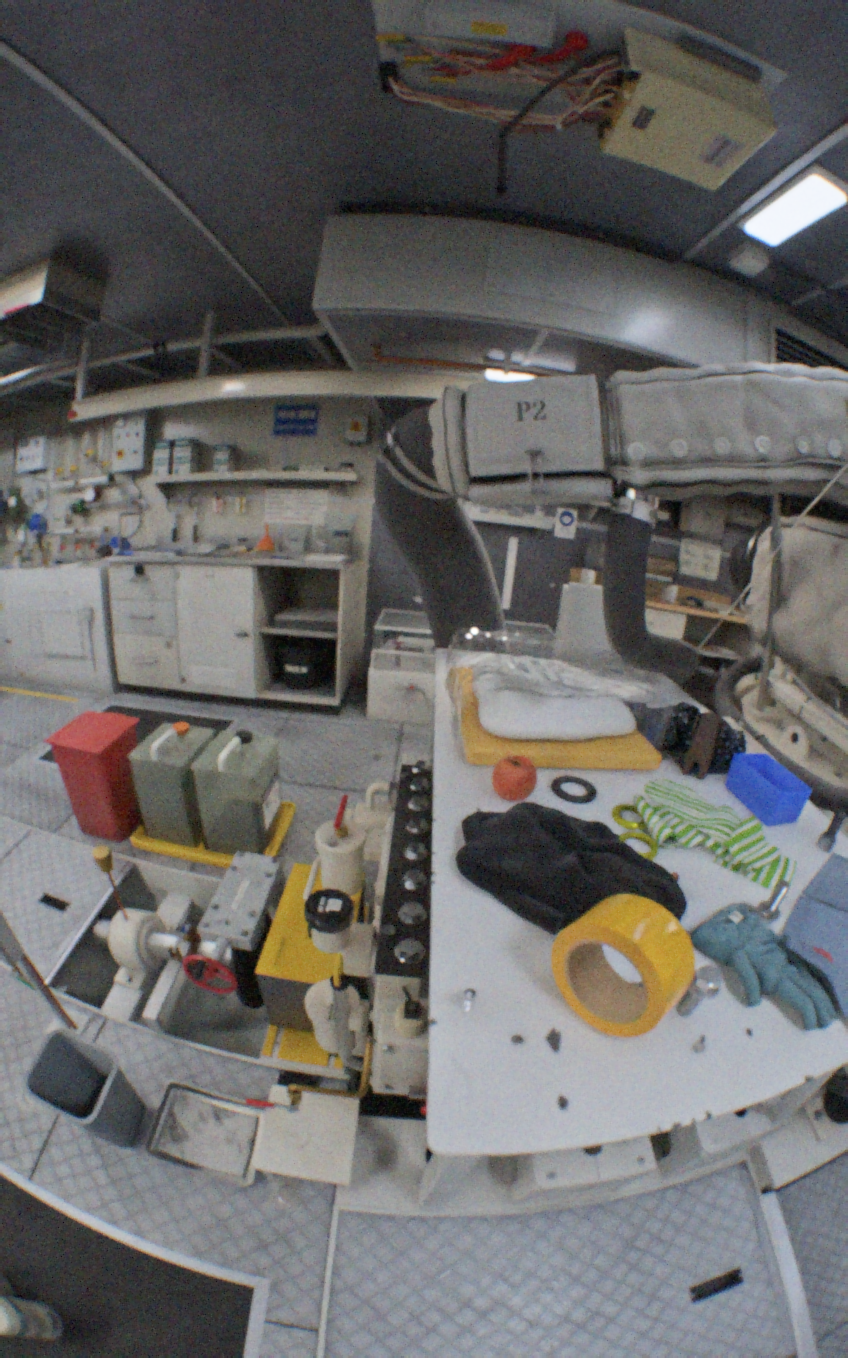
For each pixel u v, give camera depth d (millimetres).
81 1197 368
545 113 449
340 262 973
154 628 2490
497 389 859
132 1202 413
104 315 1345
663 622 2558
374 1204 553
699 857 529
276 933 981
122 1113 544
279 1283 341
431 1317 304
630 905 318
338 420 2626
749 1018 297
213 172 625
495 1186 604
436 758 736
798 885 461
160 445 2489
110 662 2573
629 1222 478
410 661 2822
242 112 425
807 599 817
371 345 1340
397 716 2716
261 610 2557
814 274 672
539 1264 415
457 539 1208
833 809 630
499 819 545
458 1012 329
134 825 1547
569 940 329
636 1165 508
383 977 590
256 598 2453
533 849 485
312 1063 867
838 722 704
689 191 580
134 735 1533
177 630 2495
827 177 304
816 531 811
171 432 2617
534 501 930
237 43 215
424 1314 311
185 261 1073
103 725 1464
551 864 464
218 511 2791
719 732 721
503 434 868
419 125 530
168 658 2554
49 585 2363
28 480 2653
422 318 1090
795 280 747
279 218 907
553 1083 265
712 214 634
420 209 877
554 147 559
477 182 743
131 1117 571
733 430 697
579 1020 321
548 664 824
